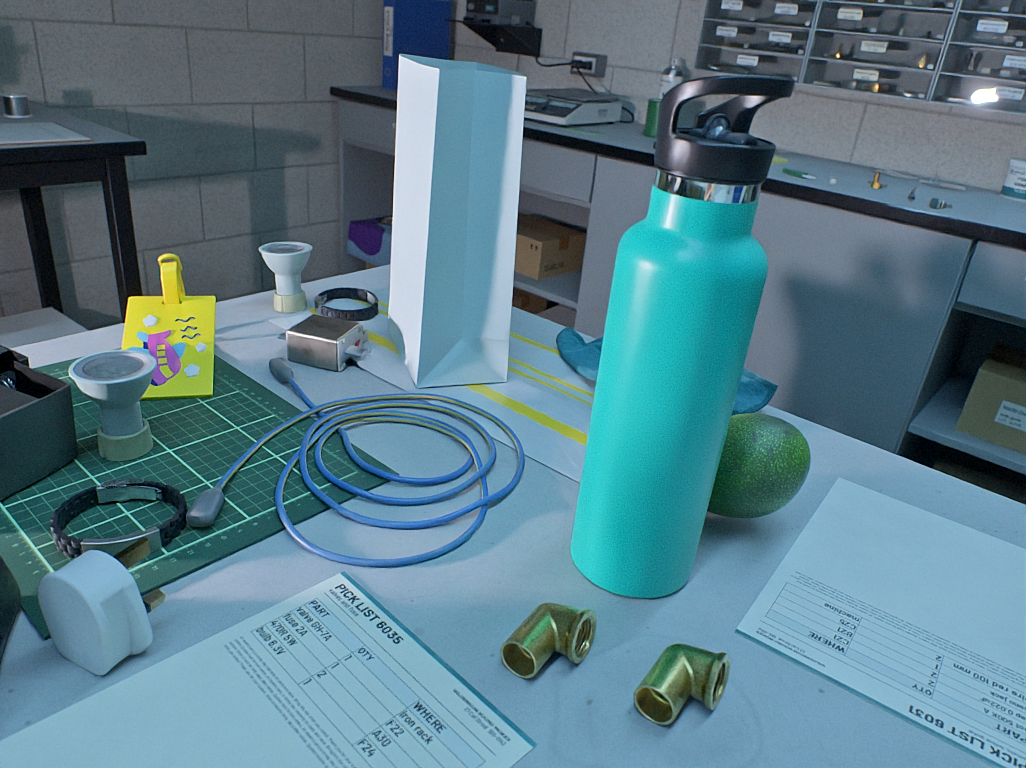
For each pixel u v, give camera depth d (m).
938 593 0.448
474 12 2.436
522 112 0.551
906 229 1.519
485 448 0.552
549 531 0.469
